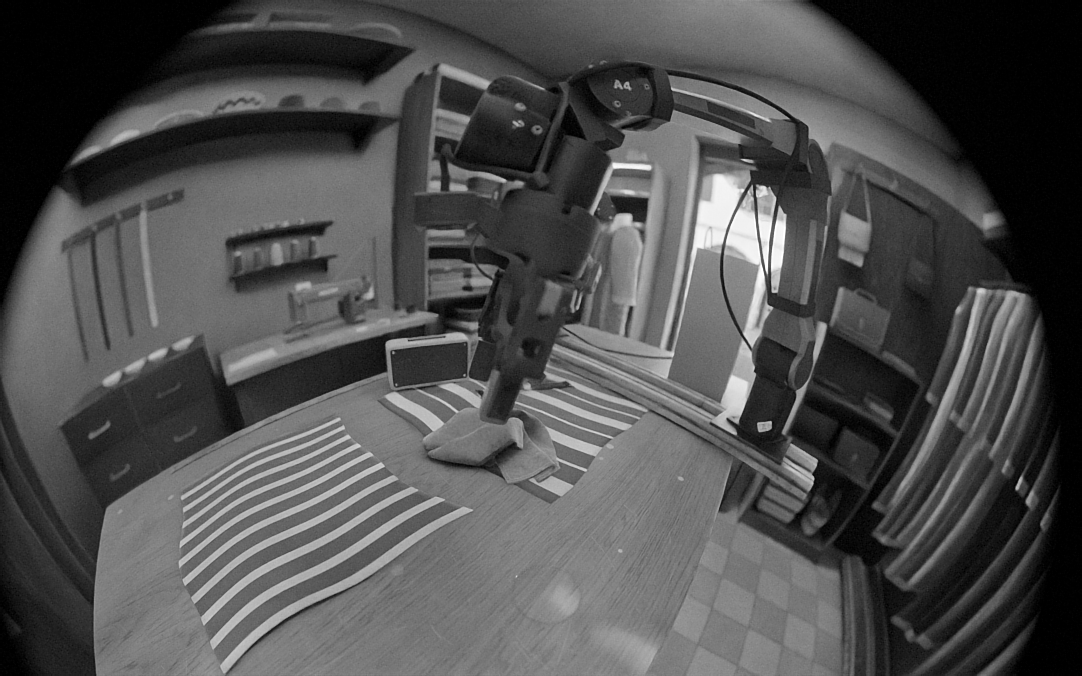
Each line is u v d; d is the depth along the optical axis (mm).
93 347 510
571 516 315
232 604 185
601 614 229
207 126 384
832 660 816
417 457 374
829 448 1219
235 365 990
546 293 168
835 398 981
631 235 1472
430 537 280
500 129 129
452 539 280
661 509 330
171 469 298
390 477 339
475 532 289
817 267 252
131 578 158
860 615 859
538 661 196
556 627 219
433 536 281
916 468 690
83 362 478
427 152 1215
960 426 380
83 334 421
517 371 189
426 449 388
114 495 615
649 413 518
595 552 279
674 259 1982
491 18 731
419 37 762
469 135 130
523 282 189
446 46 914
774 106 106
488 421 231
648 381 602
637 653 201
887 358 729
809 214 212
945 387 522
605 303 1682
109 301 507
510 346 183
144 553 187
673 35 648
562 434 438
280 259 1144
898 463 953
